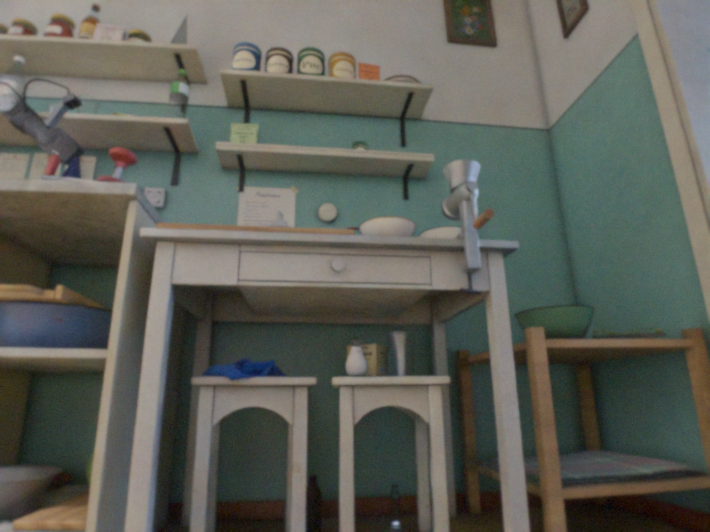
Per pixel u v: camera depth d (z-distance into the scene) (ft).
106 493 2.945
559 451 5.128
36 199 3.383
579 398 5.339
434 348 5.038
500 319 3.522
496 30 6.859
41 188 3.256
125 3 6.152
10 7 5.910
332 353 5.128
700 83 4.153
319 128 5.952
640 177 4.623
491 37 6.722
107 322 3.587
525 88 6.597
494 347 3.485
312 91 5.599
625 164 4.851
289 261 3.448
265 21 6.353
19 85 5.108
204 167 5.585
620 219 4.917
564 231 5.976
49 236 4.154
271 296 3.736
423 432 4.310
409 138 6.084
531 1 6.972
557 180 6.192
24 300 3.195
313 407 4.932
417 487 4.199
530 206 6.019
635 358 4.627
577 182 5.728
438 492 3.483
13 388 4.310
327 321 5.018
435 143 6.114
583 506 4.830
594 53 5.403
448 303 4.785
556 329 3.745
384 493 4.768
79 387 4.683
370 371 4.153
